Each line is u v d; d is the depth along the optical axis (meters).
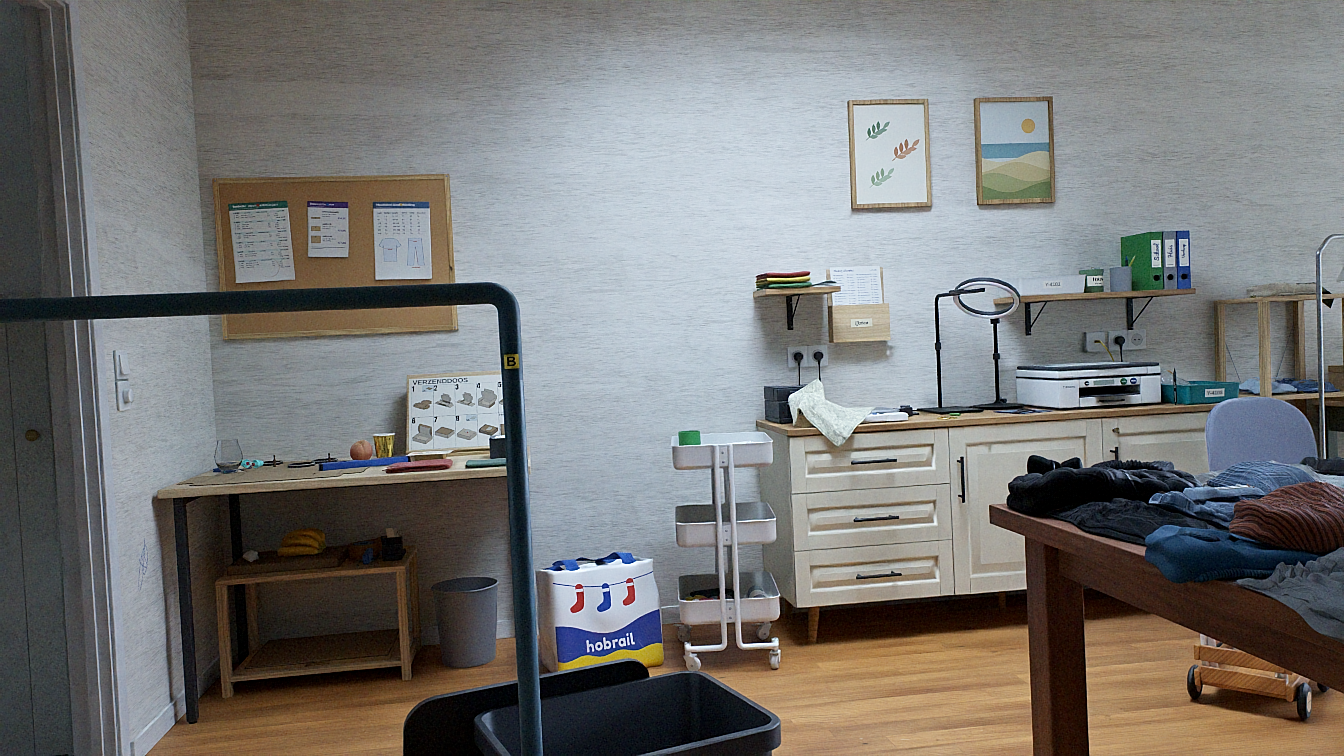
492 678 3.541
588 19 4.006
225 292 1.104
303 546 3.636
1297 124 4.455
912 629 3.887
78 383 2.783
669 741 2.357
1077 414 3.810
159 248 3.366
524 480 1.153
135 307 1.086
